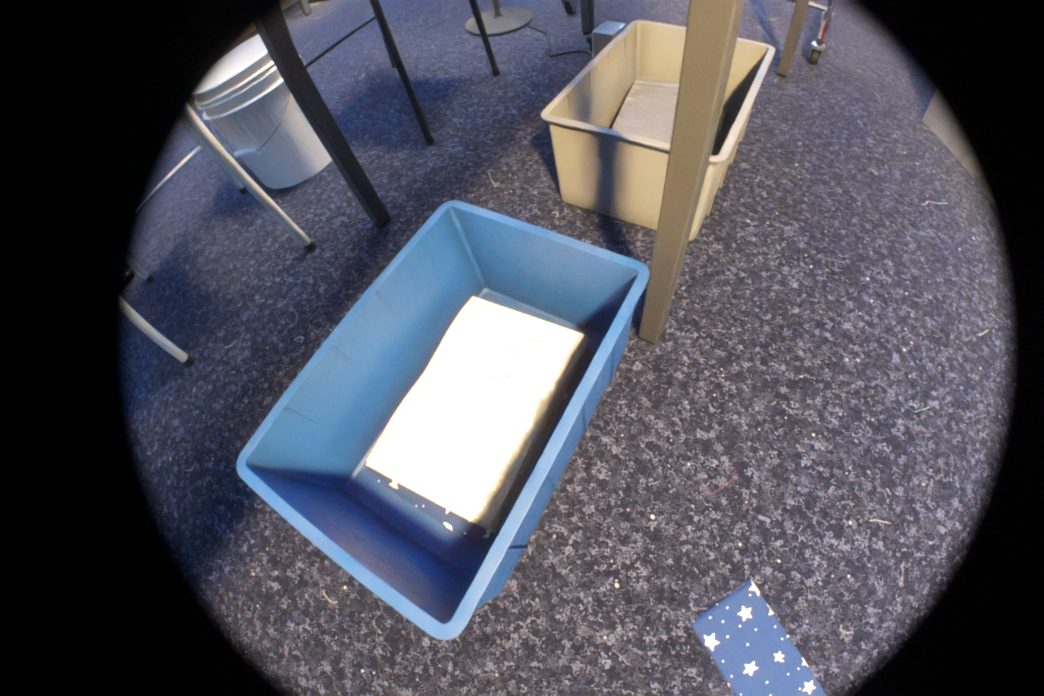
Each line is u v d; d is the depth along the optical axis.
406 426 0.594
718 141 0.919
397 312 0.609
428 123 1.127
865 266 0.767
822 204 0.856
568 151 0.774
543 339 0.653
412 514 0.609
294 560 0.586
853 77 1.122
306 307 0.832
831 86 1.094
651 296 0.595
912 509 0.547
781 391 0.660
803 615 0.500
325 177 1.052
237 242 0.964
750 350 0.701
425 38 1.448
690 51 0.291
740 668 0.476
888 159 0.921
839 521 0.554
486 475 0.552
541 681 0.492
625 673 0.490
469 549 0.579
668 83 0.922
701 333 0.725
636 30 0.914
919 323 0.696
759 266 0.786
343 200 0.993
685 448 0.629
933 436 0.595
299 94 0.615
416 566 0.480
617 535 0.577
